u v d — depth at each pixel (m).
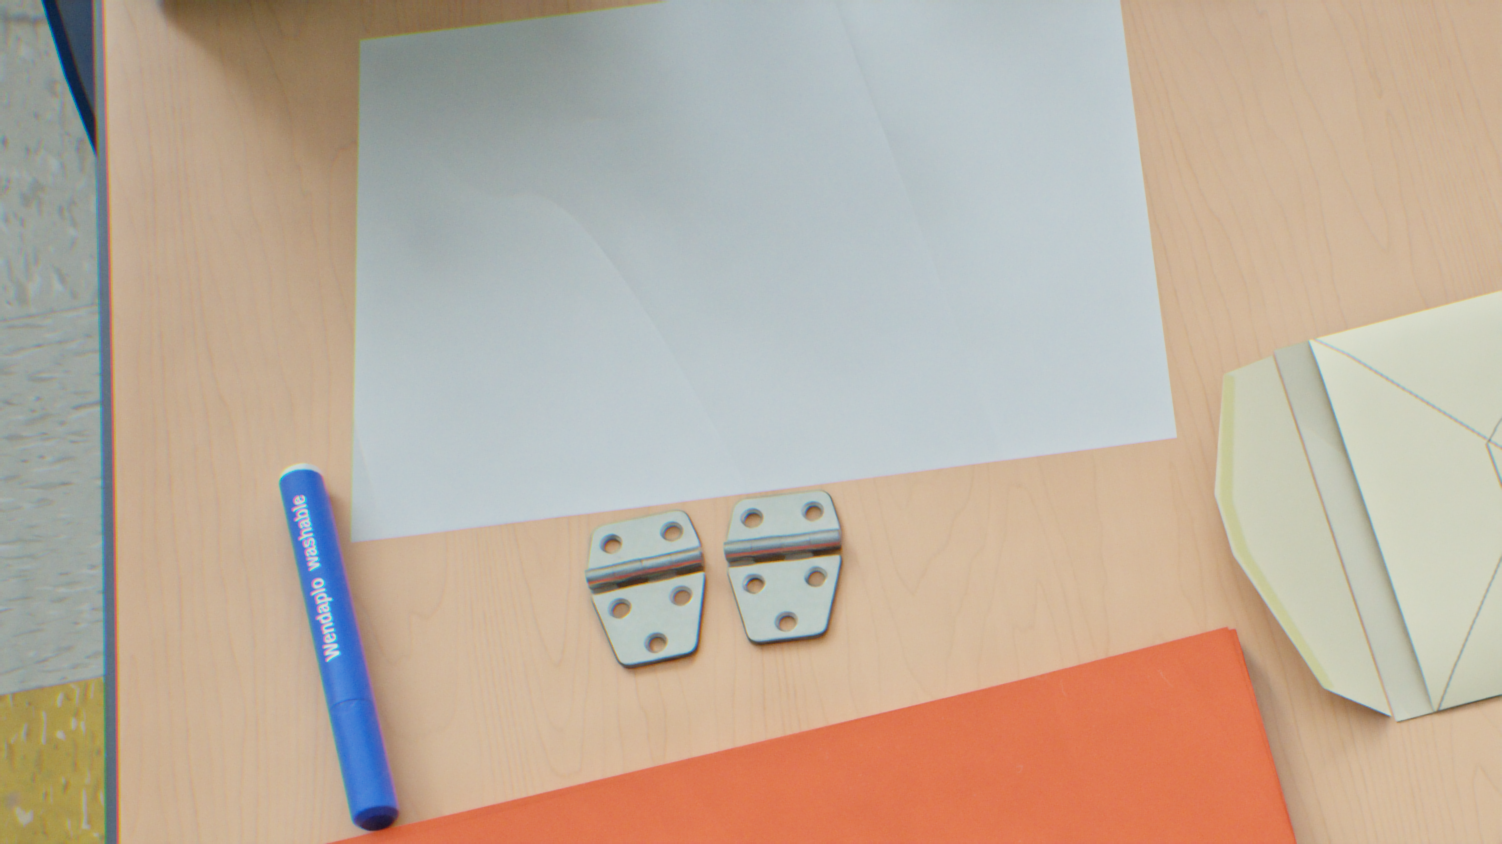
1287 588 0.797
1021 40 0.914
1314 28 0.904
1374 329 0.847
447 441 0.864
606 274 0.887
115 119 0.935
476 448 0.862
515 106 0.921
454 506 0.853
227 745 0.822
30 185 1.866
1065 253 0.873
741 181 0.899
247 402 0.878
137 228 0.913
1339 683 0.786
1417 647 0.794
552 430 0.862
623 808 0.789
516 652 0.827
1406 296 0.854
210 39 0.947
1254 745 0.779
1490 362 0.835
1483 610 0.797
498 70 0.929
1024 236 0.878
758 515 0.841
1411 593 0.802
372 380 0.877
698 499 0.846
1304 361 0.846
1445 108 0.884
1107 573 0.820
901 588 0.824
